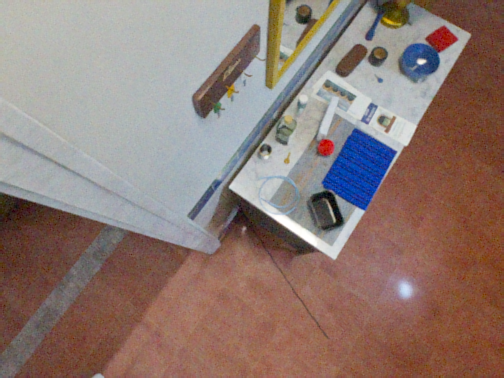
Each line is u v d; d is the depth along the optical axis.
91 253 1.846
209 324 1.754
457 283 1.827
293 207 1.119
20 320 1.745
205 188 0.964
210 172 0.913
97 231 1.880
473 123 2.097
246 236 1.885
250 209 1.745
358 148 1.170
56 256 1.839
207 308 1.776
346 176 1.141
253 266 1.840
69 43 0.292
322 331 1.599
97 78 0.346
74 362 1.694
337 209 1.075
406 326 1.763
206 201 1.058
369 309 1.785
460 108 2.125
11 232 1.872
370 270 1.841
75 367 1.688
